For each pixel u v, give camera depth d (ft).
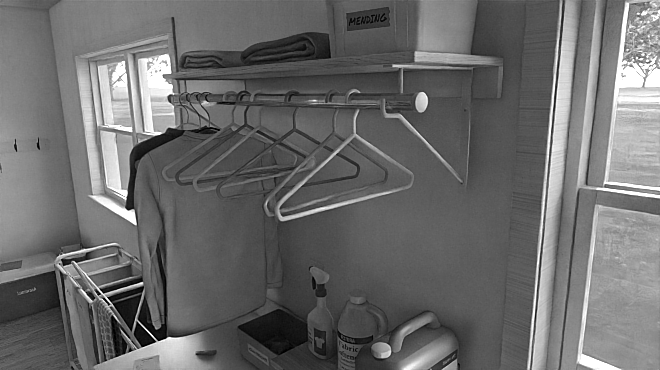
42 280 12.413
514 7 2.956
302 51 3.377
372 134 4.086
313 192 4.872
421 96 2.525
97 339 7.348
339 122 4.392
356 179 4.334
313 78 4.473
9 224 12.926
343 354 3.910
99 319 6.888
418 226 3.847
